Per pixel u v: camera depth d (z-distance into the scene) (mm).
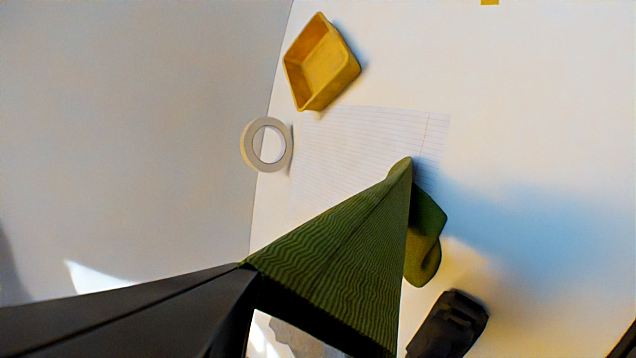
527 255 161
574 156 124
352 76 324
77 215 326
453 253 227
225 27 413
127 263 431
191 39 379
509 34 155
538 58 138
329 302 88
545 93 140
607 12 66
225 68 454
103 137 331
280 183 514
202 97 446
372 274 120
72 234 324
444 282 233
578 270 117
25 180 228
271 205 549
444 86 228
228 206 582
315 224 120
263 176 580
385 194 157
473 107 204
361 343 97
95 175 339
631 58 62
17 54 150
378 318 93
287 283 85
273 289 105
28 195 237
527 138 161
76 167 305
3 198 195
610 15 65
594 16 78
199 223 540
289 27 489
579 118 116
